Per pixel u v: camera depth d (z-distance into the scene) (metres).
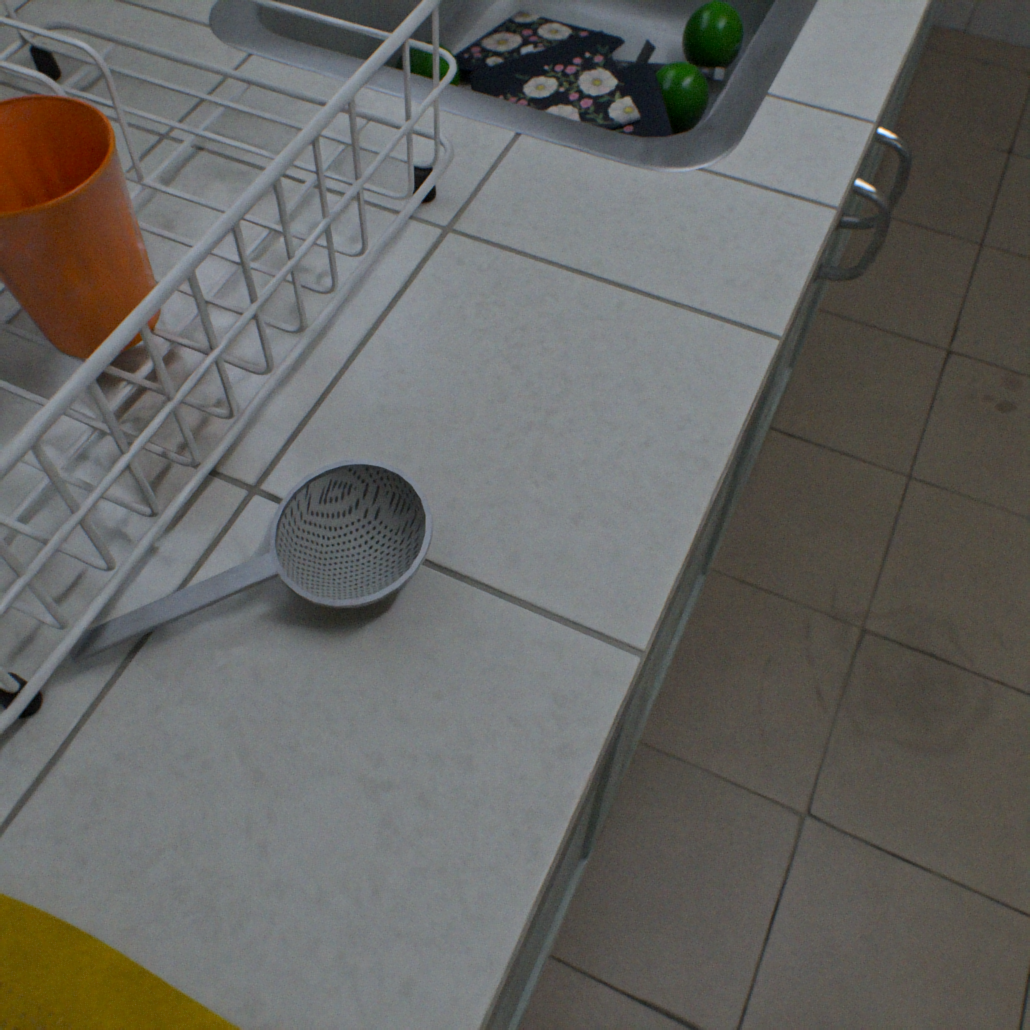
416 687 0.399
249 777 0.379
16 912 0.348
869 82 0.619
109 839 0.367
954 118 2.033
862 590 1.433
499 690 0.398
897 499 1.519
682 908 1.197
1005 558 1.461
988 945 1.171
